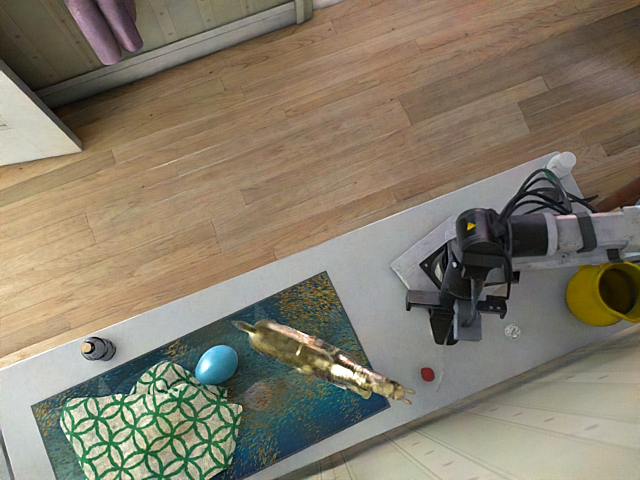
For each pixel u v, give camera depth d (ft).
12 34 5.405
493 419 2.770
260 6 6.432
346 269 3.615
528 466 1.814
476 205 3.712
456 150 6.587
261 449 3.374
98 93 6.695
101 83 6.541
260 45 6.856
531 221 2.615
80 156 6.536
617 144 6.617
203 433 3.347
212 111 6.667
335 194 6.462
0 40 5.417
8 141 5.958
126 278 6.239
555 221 2.632
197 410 3.333
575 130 6.651
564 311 3.569
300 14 6.759
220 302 3.565
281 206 6.427
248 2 6.288
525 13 6.974
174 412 3.287
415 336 3.529
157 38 6.263
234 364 3.336
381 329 3.536
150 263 6.277
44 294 6.195
